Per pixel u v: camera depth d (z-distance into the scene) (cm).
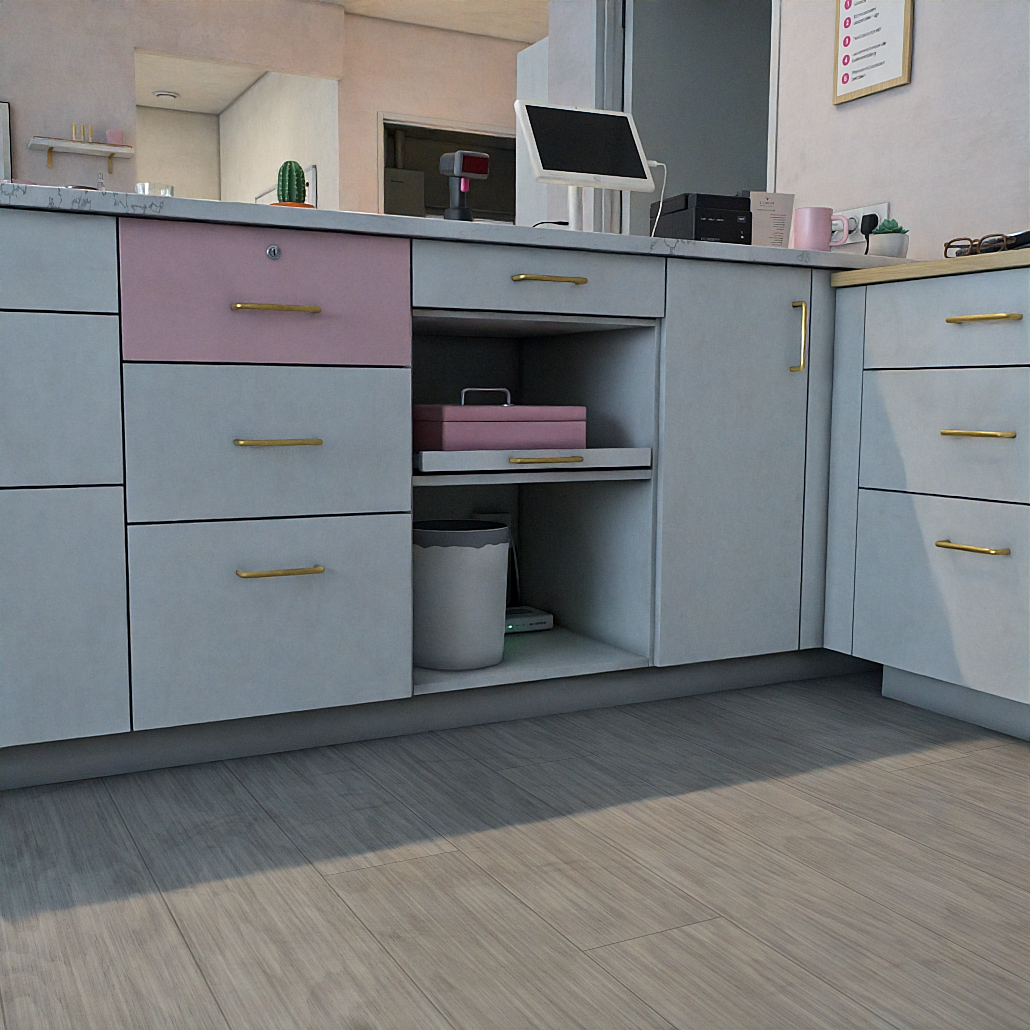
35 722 172.5
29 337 167.0
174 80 738.2
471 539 210.2
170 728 188.7
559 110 233.1
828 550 240.5
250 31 574.0
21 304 166.1
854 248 285.1
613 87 388.7
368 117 616.4
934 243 263.1
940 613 214.9
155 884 144.0
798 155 301.3
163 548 178.6
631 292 213.3
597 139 233.1
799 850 156.2
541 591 262.7
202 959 124.9
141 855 153.0
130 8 547.5
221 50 568.5
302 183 225.9
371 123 617.5
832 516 239.1
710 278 221.2
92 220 169.3
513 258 201.5
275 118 707.9
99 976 121.1
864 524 231.0
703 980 121.2
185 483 179.2
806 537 238.6
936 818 168.5
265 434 184.3
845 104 285.7
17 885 143.4
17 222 164.8
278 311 183.3
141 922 133.6
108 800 173.6
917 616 219.8
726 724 216.3
